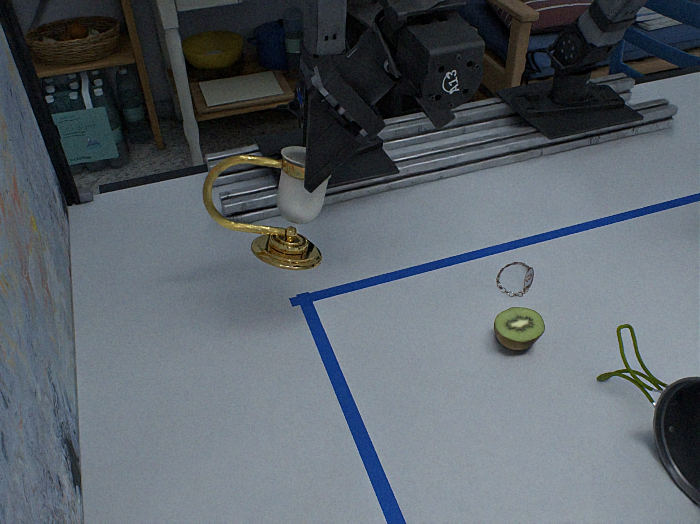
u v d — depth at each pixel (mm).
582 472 669
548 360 784
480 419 722
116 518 643
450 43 576
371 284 893
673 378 759
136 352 808
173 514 645
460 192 1056
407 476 670
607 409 728
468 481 665
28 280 664
